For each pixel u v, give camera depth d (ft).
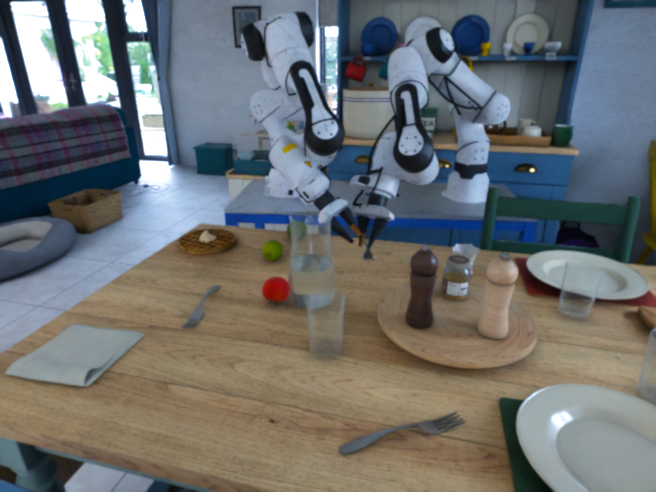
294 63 3.622
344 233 3.661
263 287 3.226
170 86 17.720
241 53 16.489
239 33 16.200
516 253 4.179
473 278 3.703
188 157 18.744
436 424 2.211
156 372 2.595
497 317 2.650
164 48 16.814
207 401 2.373
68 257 10.096
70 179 12.923
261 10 15.724
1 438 2.517
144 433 2.170
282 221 5.075
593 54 7.316
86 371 2.495
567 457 1.994
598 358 2.708
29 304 8.154
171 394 2.424
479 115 4.791
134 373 2.587
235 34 16.220
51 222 10.464
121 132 14.750
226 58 16.705
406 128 3.596
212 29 16.424
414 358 2.712
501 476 1.942
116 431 2.183
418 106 3.665
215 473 1.959
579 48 6.750
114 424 2.225
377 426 2.209
